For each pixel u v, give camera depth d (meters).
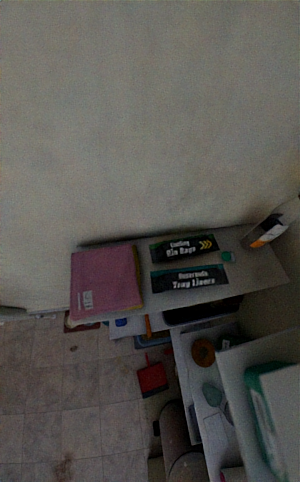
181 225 0.399
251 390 0.221
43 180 0.214
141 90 0.144
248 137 0.207
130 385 1.155
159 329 0.612
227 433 0.436
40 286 0.676
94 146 0.187
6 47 0.099
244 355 0.272
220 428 0.442
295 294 0.367
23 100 0.131
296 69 0.139
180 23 0.106
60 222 0.305
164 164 0.228
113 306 0.287
